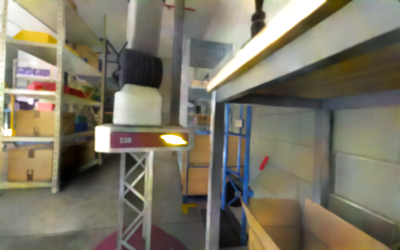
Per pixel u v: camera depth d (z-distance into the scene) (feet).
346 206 2.264
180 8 2.516
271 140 3.940
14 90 4.542
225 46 6.333
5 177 5.868
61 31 4.703
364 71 1.196
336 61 0.653
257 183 4.474
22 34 4.782
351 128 2.230
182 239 3.087
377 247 1.418
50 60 5.785
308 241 2.092
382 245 1.386
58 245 2.874
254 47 0.997
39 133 4.850
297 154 3.123
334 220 1.805
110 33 13.460
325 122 2.384
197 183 4.724
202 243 3.009
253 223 1.864
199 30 12.436
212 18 10.591
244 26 5.712
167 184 5.721
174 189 5.327
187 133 1.880
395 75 1.259
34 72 14.870
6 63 14.814
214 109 2.098
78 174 6.349
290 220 2.192
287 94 2.167
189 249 2.858
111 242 2.298
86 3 10.130
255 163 4.624
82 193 4.789
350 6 0.545
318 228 1.967
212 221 2.110
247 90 1.285
